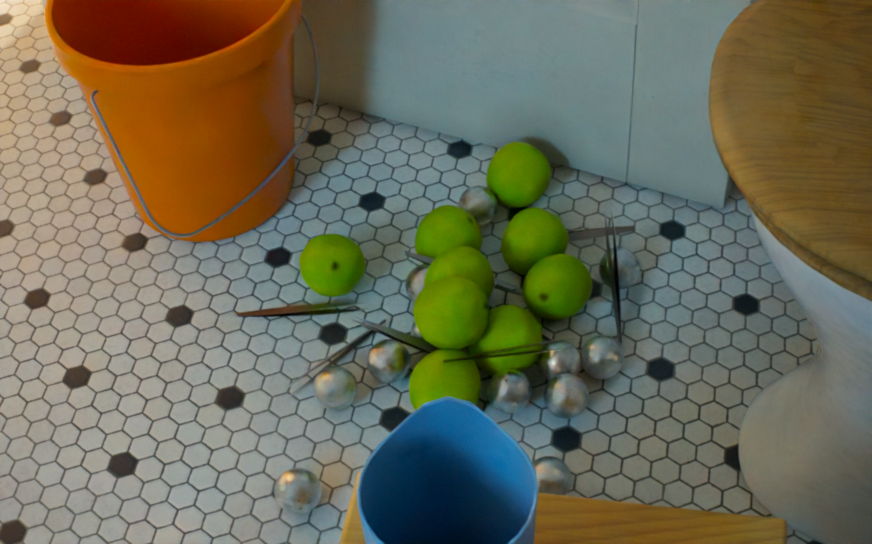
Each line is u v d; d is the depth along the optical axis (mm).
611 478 1230
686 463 1232
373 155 1557
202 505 1253
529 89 1444
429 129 1559
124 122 1342
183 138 1345
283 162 1452
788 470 1156
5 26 1806
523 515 821
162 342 1394
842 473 1113
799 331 1324
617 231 1435
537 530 916
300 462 1277
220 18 1507
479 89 1478
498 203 1486
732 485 1210
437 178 1522
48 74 1721
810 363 1172
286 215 1504
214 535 1229
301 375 1348
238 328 1398
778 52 951
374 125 1592
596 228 1436
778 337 1322
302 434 1299
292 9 1315
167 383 1356
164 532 1235
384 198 1508
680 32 1296
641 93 1374
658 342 1334
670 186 1445
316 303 1412
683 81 1337
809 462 1138
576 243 1435
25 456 1308
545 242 1364
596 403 1291
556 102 1439
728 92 928
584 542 906
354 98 1580
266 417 1317
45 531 1246
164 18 1503
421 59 1487
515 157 1441
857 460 1094
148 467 1288
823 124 895
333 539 1215
